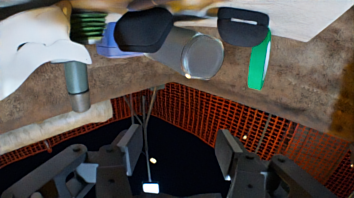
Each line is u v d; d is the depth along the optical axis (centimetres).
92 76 106.3
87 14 15.1
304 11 7.7
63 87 89.0
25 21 6.2
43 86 74.4
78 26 15.1
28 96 66.7
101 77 113.7
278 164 6.4
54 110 86.3
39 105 75.5
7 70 8.6
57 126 112.8
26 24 6.6
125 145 8.1
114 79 124.2
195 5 14.2
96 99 114.6
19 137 78.8
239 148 8.6
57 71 80.1
